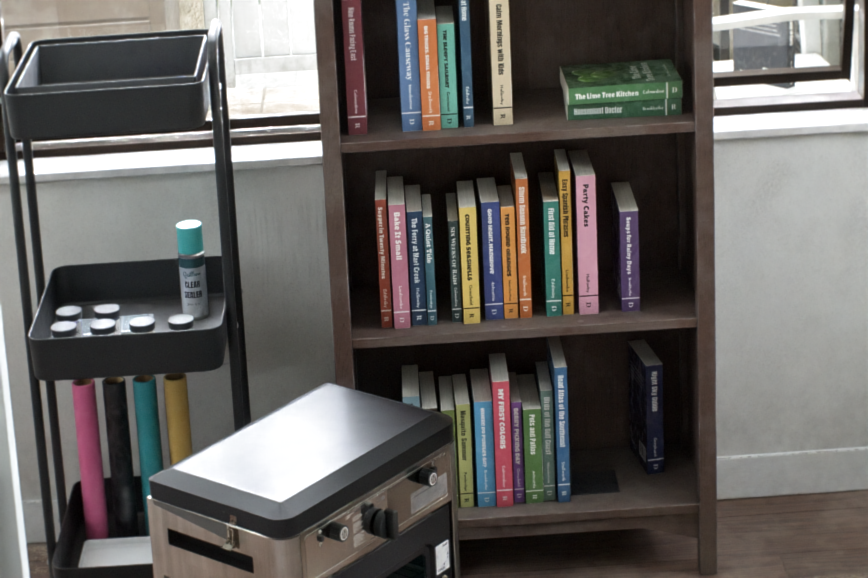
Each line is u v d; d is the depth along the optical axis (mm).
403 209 4420
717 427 4889
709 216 4395
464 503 4613
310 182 4706
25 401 4827
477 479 4596
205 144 4769
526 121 4404
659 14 4576
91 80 4503
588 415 4821
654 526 4588
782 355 4846
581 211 4444
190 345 4304
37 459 4478
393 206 4418
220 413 4847
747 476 4911
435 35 4327
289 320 4791
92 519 4699
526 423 4565
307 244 4744
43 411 4834
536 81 4609
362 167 4650
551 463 4601
